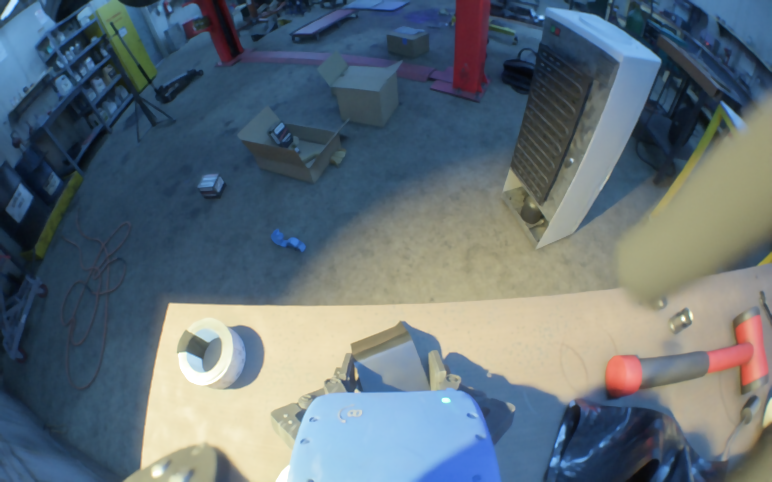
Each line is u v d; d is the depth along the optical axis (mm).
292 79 2486
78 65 2418
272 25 3507
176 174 2035
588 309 245
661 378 166
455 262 1342
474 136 1754
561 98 767
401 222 1493
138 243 1733
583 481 151
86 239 1908
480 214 1453
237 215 1686
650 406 179
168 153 2235
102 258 1742
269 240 1555
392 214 1525
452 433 121
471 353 248
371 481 95
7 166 1426
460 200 1512
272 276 1442
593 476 149
